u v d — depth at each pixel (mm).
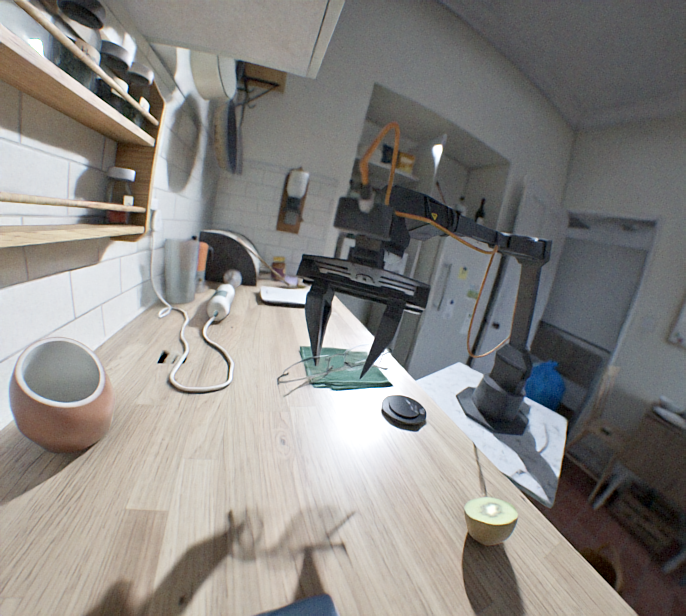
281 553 152
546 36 987
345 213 186
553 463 430
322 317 272
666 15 545
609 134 1416
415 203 300
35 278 172
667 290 1149
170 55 311
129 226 293
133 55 218
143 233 335
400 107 1294
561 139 1673
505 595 137
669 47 663
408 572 156
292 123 1038
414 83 1141
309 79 969
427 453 307
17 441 127
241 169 936
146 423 222
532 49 1133
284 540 164
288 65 320
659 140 1080
